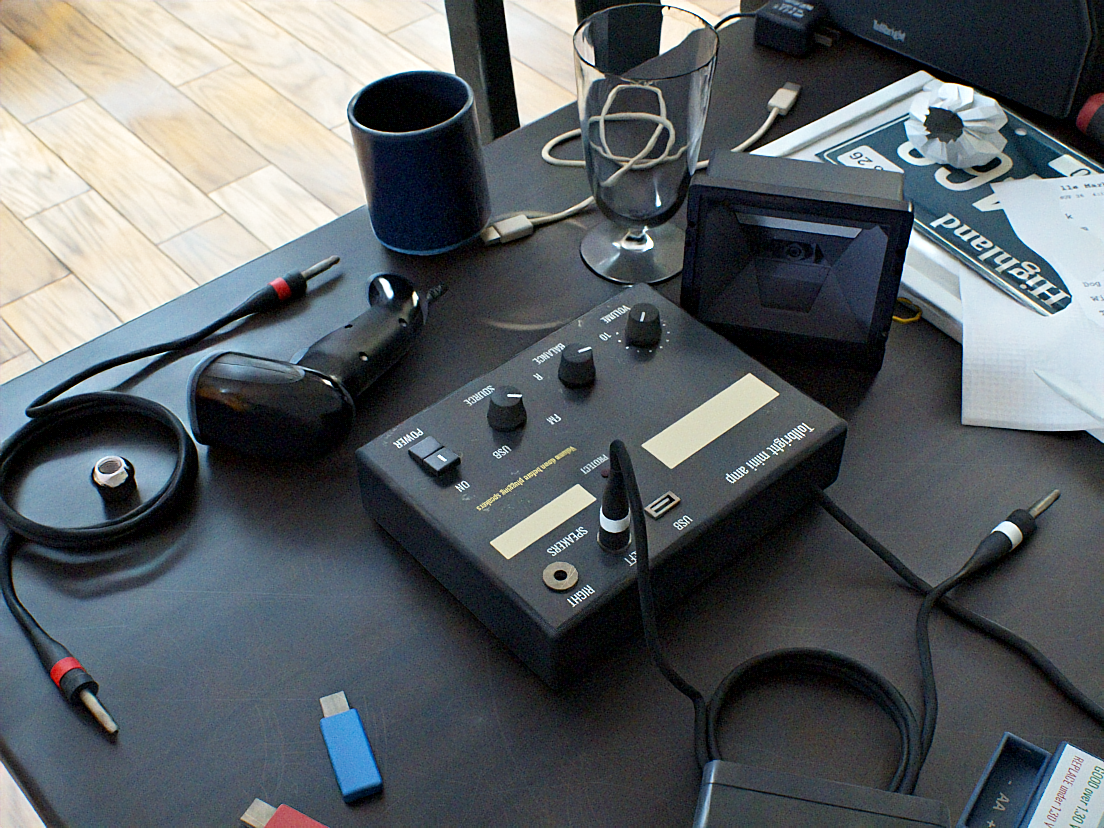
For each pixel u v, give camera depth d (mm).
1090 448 803
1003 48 1018
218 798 650
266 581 738
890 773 657
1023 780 651
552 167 997
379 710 683
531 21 2639
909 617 720
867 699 686
